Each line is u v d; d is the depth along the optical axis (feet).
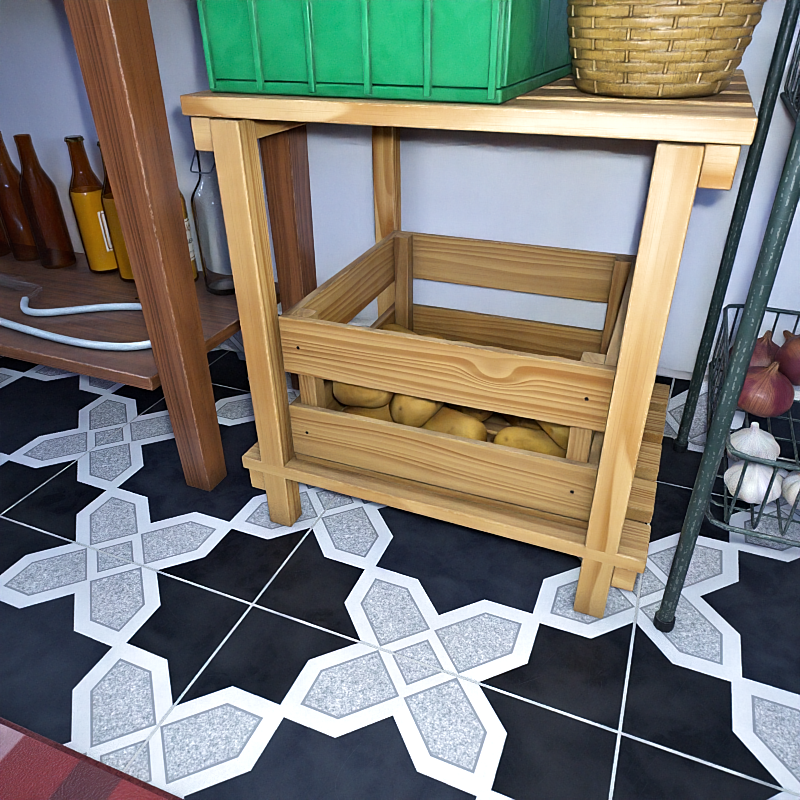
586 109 1.624
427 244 3.182
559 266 2.992
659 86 1.744
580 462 2.210
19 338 3.134
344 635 2.351
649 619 2.389
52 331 3.196
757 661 2.232
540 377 2.085
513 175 3.076
